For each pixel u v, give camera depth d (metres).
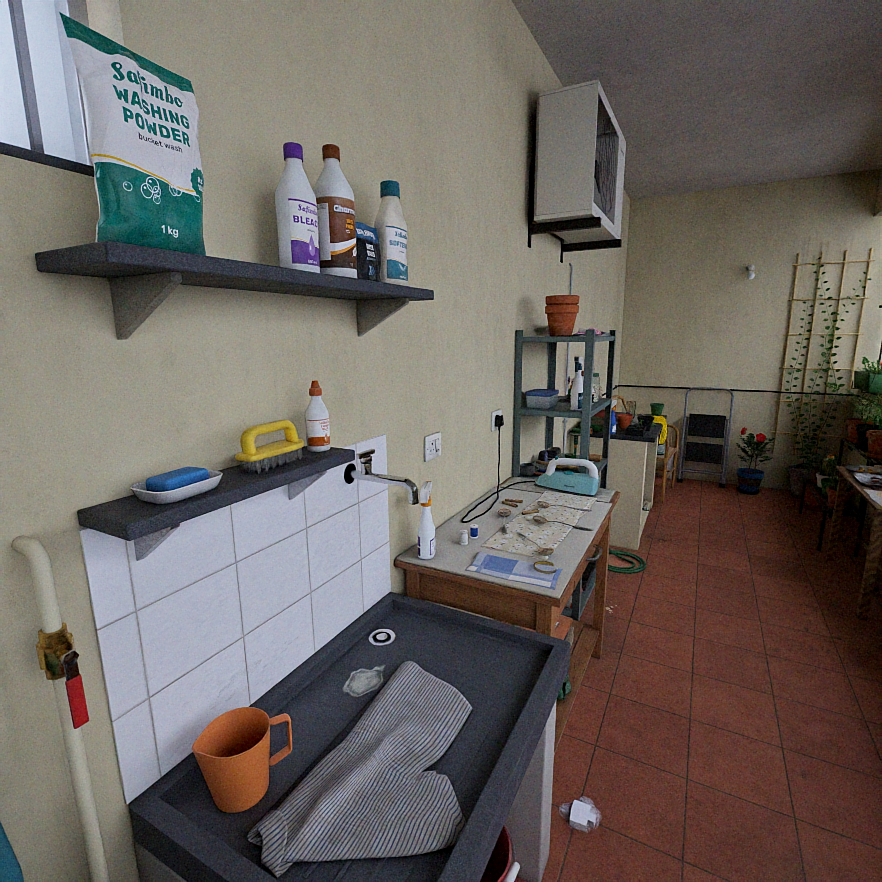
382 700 1.063
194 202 0.726
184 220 0.709
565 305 2.241
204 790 0.888
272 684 1.104
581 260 3.320
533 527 1.745
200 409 0.893
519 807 1.312
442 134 1.561
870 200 4.038
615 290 4.579
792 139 3.361
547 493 2.115
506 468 2.367
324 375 1.176
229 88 0.886
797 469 4.500
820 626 2.507
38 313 0.664
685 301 4.799
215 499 0.785
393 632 1.356
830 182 4.135
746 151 3.582
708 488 4.748
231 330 0.936
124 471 0.783
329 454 1.050
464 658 1.247
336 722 1.043
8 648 0.667
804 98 2.769
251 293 0.969
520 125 2.137
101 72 0.610
